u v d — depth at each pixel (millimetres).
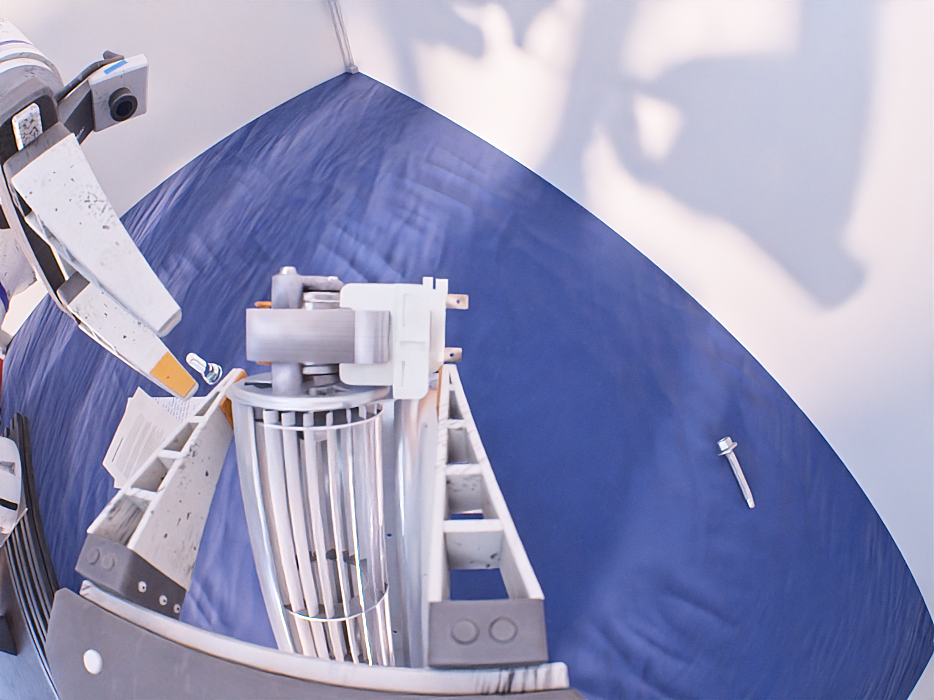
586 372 468
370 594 119
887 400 276
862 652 234
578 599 355
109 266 78
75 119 106
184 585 78
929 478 228
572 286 522
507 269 541
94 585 59
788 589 317
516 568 69
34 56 69
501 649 54
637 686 299
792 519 357
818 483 369
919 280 192
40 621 267
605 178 507
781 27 183
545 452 430
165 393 492
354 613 109
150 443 456
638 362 468
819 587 307
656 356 470
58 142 66
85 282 122
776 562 337
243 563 385
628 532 382
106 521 69
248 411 97
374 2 602
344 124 745
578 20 350
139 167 676
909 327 221
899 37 90
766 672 271
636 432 430
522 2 385
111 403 490
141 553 65
